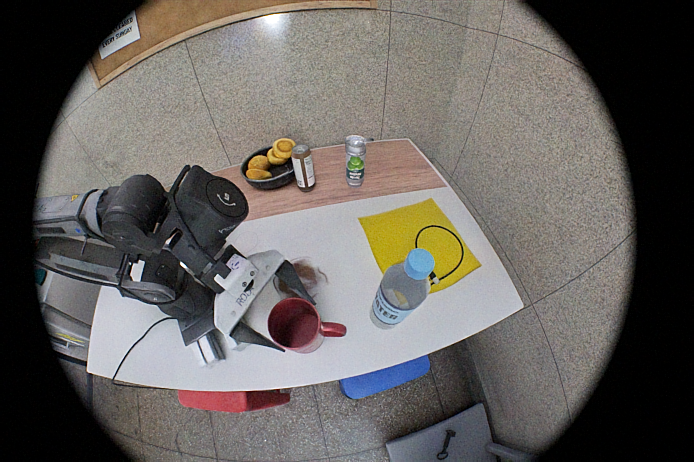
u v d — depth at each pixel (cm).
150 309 38.8
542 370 39.0
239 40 39.1
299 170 52.1
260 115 60.0
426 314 37.5
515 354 52.5
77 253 16.2
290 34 41.3
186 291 28.6
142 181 16.1
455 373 84.7
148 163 59.2
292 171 57.9
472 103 55.7
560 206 34.6
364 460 63.4
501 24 28.9
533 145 38.5
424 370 53.1
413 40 46.2
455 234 48.1
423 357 55.5
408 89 60.9
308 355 34.3
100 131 40.7
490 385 64.3
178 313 30.7
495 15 28.6
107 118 39.0
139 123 46.5
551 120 30.2
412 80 58.2
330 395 84.2
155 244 16.6
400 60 52.0
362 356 33.9
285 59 47.2
